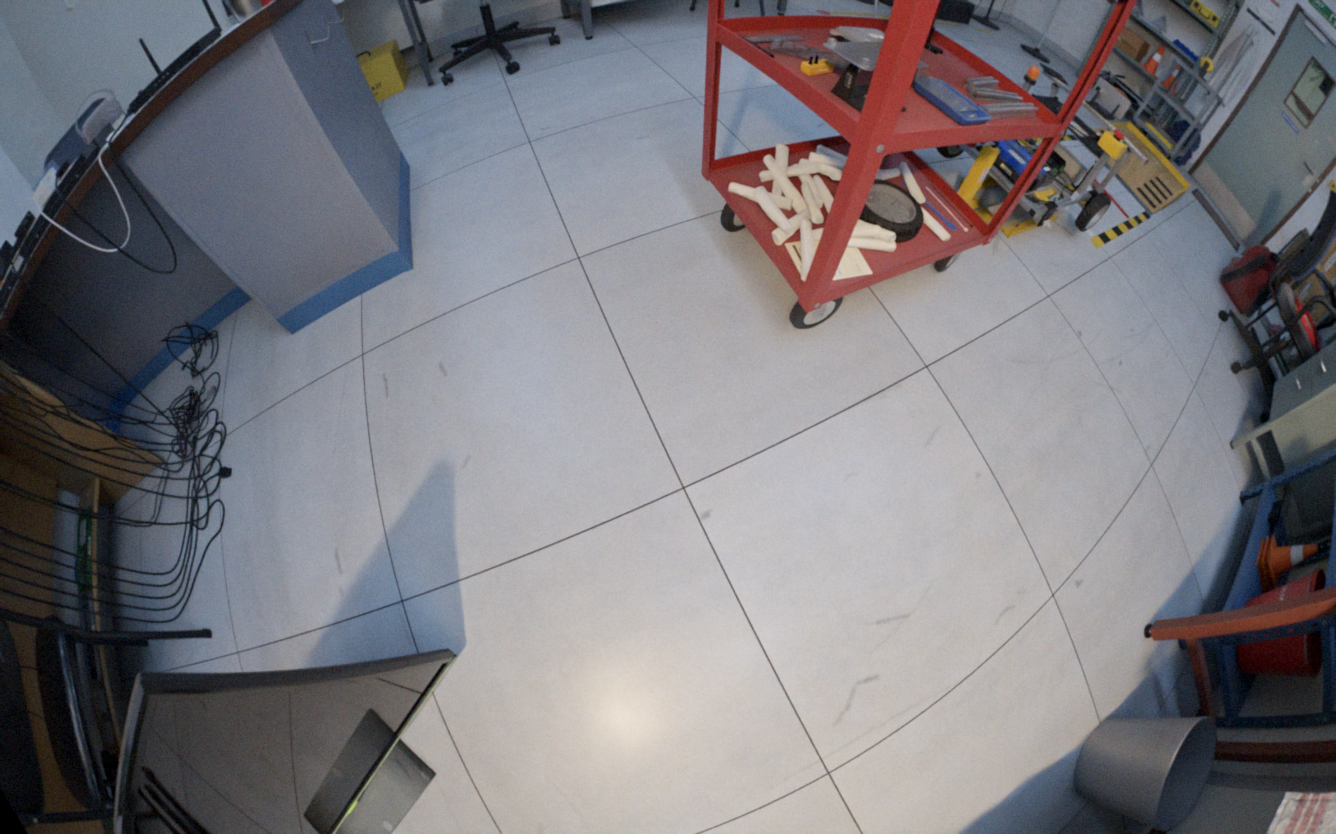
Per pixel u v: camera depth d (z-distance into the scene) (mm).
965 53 637
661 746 586
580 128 1257
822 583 708
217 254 608
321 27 557
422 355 894
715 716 611
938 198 898
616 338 911
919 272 1009
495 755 560
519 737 580
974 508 758
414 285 981
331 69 624
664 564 724
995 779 508
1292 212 883
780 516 760
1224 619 362
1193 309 1055
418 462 789
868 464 800
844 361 894
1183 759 285
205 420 806
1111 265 1096
